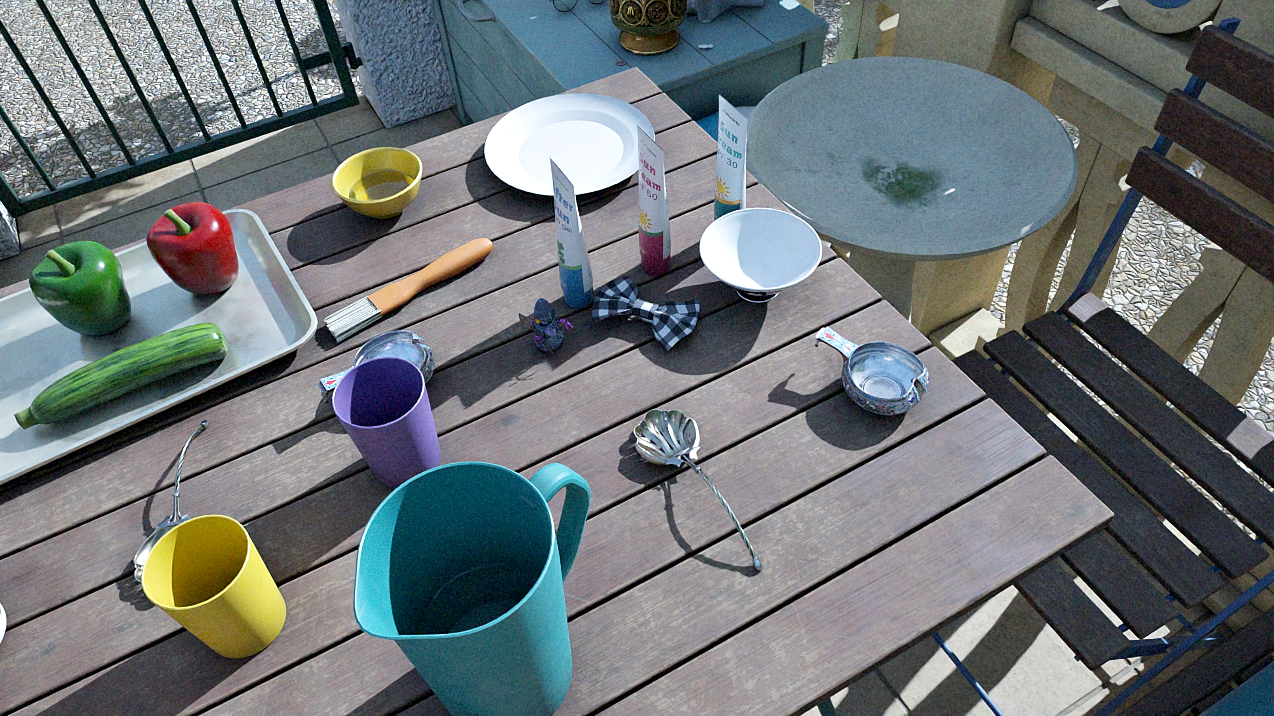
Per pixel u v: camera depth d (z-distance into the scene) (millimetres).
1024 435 806
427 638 504
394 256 1005
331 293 972
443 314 942
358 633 721
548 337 888
